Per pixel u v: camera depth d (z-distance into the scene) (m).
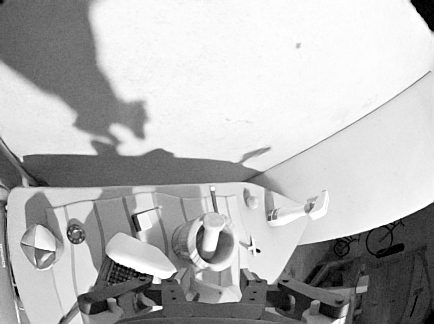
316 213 0.329
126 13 0.108
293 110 0.374
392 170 0.343
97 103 0.227
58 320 0.112
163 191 0.332
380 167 0.393
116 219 0.260
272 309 1.318
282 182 0.819
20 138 0.196
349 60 0.196
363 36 0.126
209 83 0.256
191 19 0.140
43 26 0.062
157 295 0.087
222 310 0.061
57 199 0.208
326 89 0.295
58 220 0.197
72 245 0.197
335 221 0.561
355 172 0.494
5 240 0.112
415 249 0.981
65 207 0.213
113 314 0.051
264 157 0.692
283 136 0.520
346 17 0.104
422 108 0.168
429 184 0.172
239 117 0.373
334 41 0.162
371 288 1.690
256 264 0.385
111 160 0.428
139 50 0.165
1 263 0.077
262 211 0.470
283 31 0.162
